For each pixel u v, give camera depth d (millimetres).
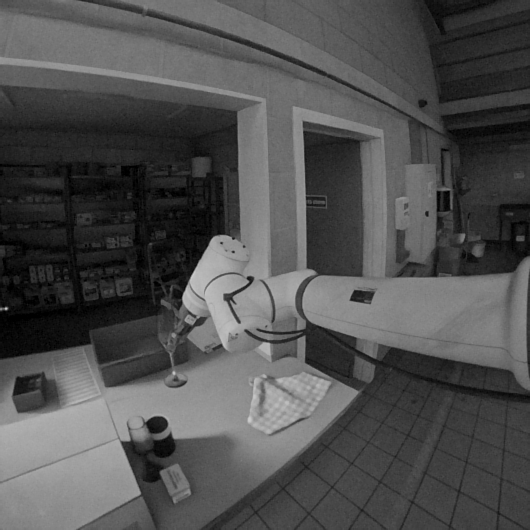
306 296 416
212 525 273
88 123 2804
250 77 965
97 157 3333
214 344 1067
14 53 455
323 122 1233
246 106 1030
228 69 899
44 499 189
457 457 745
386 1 2290
